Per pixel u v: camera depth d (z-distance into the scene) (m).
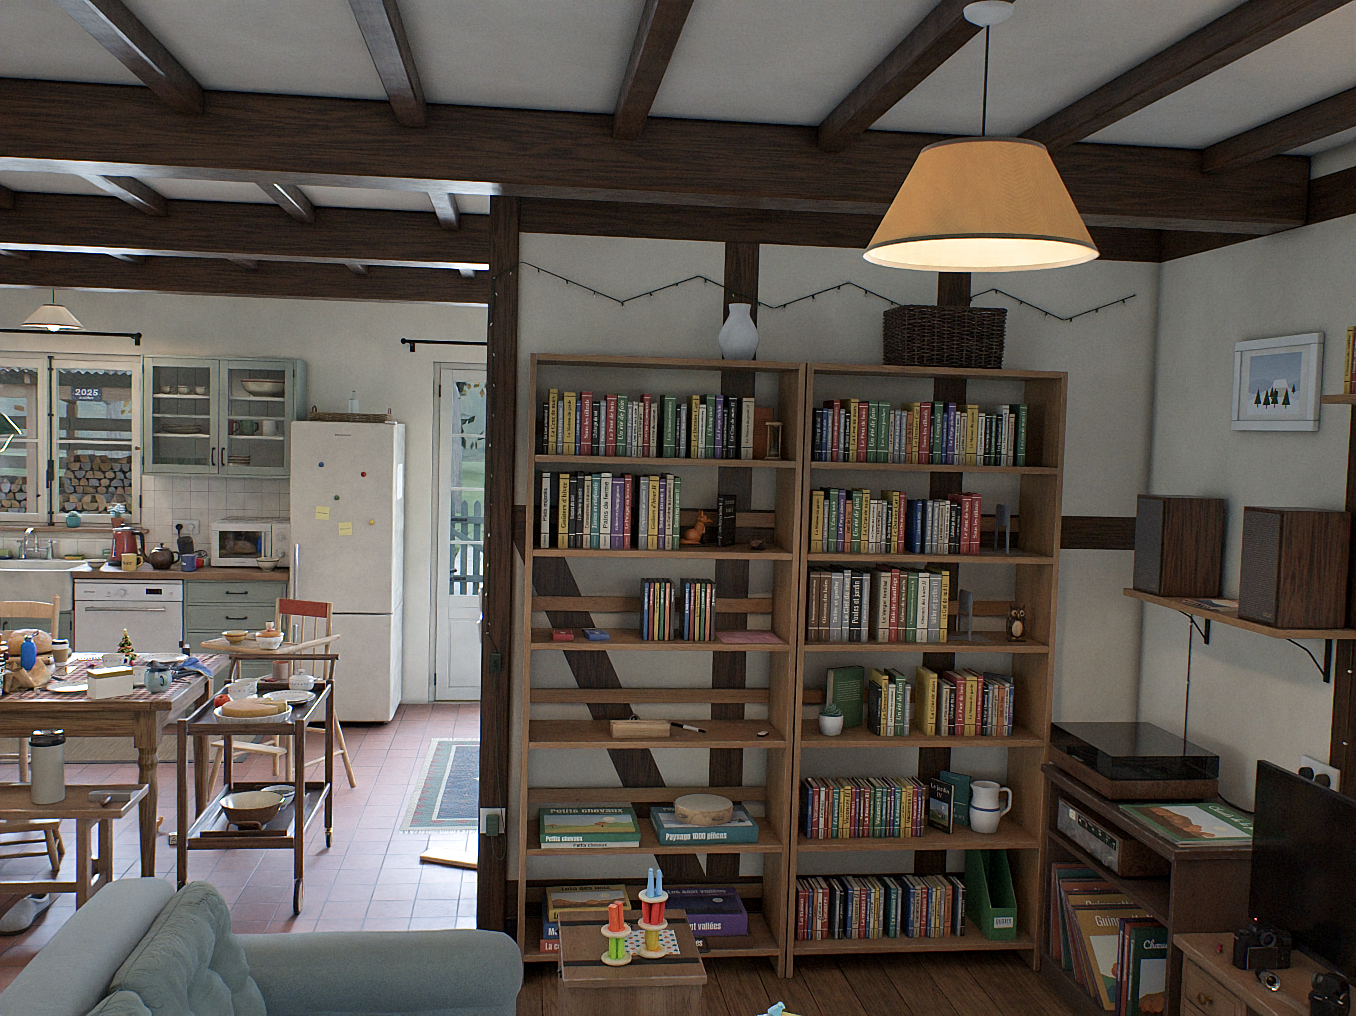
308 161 3.159
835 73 2.834
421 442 7.657
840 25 2.500
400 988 2.660
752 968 4.067
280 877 4.755
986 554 4.062
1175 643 4.176
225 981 2.442
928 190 2.098
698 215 4.118
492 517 4.080
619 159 3.256
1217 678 3.921
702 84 2.955
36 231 4.661
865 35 2.559
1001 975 4.067
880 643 4.004
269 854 5.002
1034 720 4.143
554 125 3.229
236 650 5.409
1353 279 3.315
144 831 4.548
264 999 2.626
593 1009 3.101
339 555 7.013
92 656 5.204
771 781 4.166
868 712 4.152
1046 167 2.100
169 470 7.173
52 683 4.683
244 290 6.319
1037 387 4.174
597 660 4.173
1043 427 4.119
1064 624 4.374
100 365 7.488
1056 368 4.308
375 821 5.452
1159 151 3.439
